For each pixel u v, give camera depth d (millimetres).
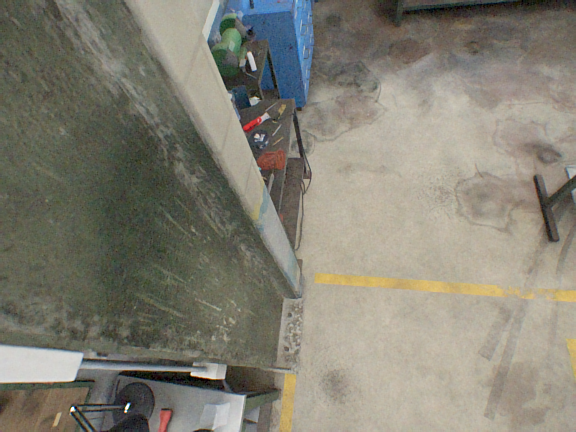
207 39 2008
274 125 1830
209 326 990
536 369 1759
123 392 1243
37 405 951
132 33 477
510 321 1886
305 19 2631
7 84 386
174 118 640
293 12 2121
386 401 1812
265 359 1709
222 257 1075
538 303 1903
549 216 2083
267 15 2151
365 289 2112
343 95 2924
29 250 421
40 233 435
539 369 1757
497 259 2056
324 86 3016
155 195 692
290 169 2381
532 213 2150
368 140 2650
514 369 1777
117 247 583
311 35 3024
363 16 3388
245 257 1316
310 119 2860
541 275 1969
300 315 2096
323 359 1964
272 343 1861
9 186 393
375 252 2213
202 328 942
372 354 1932
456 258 2102
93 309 532
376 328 1993
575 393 1683
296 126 2113
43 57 430
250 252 1356
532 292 1935
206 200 940
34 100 420
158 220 706
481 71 2780
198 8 1878
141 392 1231
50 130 445
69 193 479
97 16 459
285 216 2210
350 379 1891
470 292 1994
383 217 2320
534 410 1681
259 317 1561
